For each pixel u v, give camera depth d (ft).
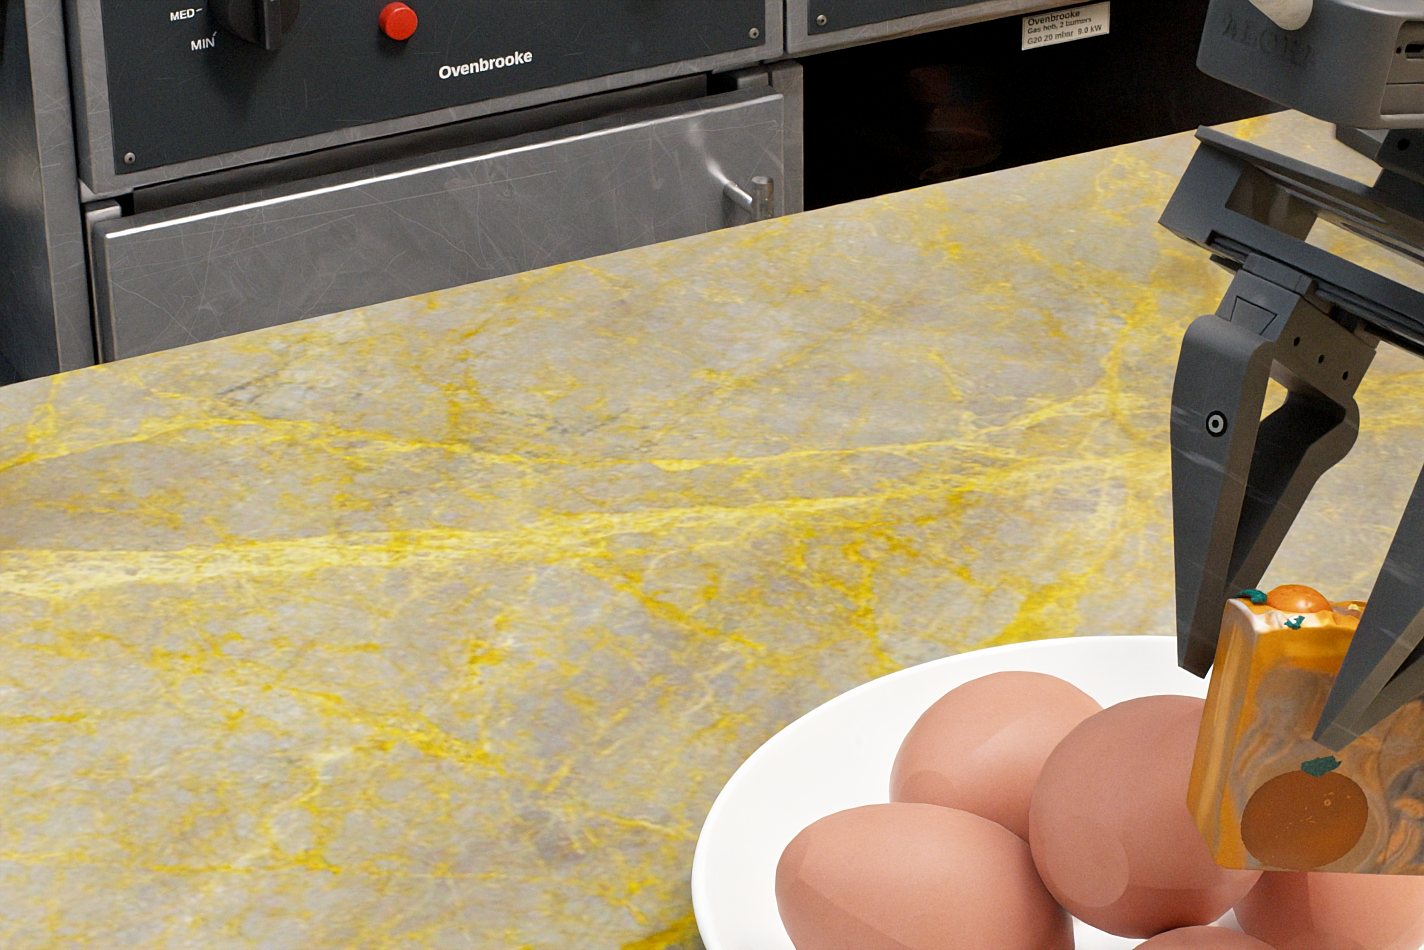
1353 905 2.964
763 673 3.618
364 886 3.290
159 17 5.950
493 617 3.725
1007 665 3.361
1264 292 2.715
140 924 3.238
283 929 3.230
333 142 6.204
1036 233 4.569
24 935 3.223
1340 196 2.684
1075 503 3.928
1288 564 3.800
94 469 4.030
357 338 4.321
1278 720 2.682
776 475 3.995
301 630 3.706
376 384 4.210
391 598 3.762
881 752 3.297
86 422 4.134
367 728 3.534
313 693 3.594
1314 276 2.711
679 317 4.361
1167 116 7.784
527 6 6.267
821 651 3.655
